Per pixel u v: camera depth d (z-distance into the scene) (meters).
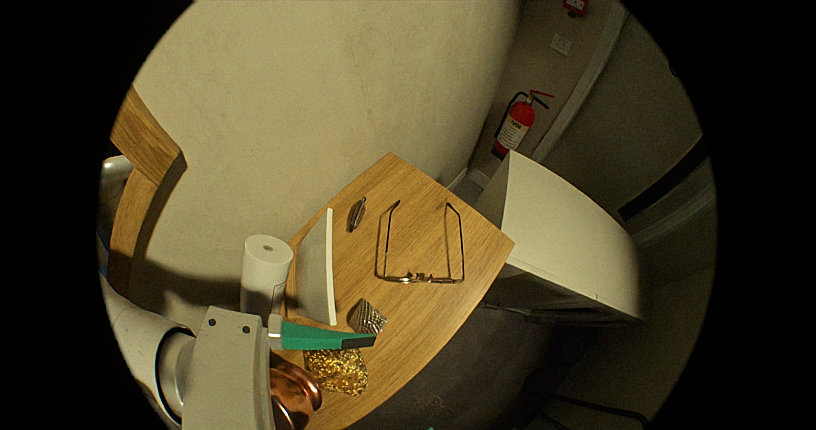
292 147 0.208
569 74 0.322
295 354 0.219
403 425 0.655
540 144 0.697
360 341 0.131
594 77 0.231
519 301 0.588
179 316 0.105
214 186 0.130
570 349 0.632
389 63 0.215
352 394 0.182
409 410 0.710
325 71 0.157
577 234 0.335
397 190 0.340
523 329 0.897
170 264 0.088
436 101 0.398
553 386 0.669
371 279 0.277
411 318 0.254
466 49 0.293
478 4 0.159
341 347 0.124
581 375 0.551
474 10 0.176
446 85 0.370
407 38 0.187
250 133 0.139
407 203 0.329
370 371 0.218
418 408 0.716
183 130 0.056
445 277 0.278
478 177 1.254
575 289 0.280
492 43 0.323
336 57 0.150
